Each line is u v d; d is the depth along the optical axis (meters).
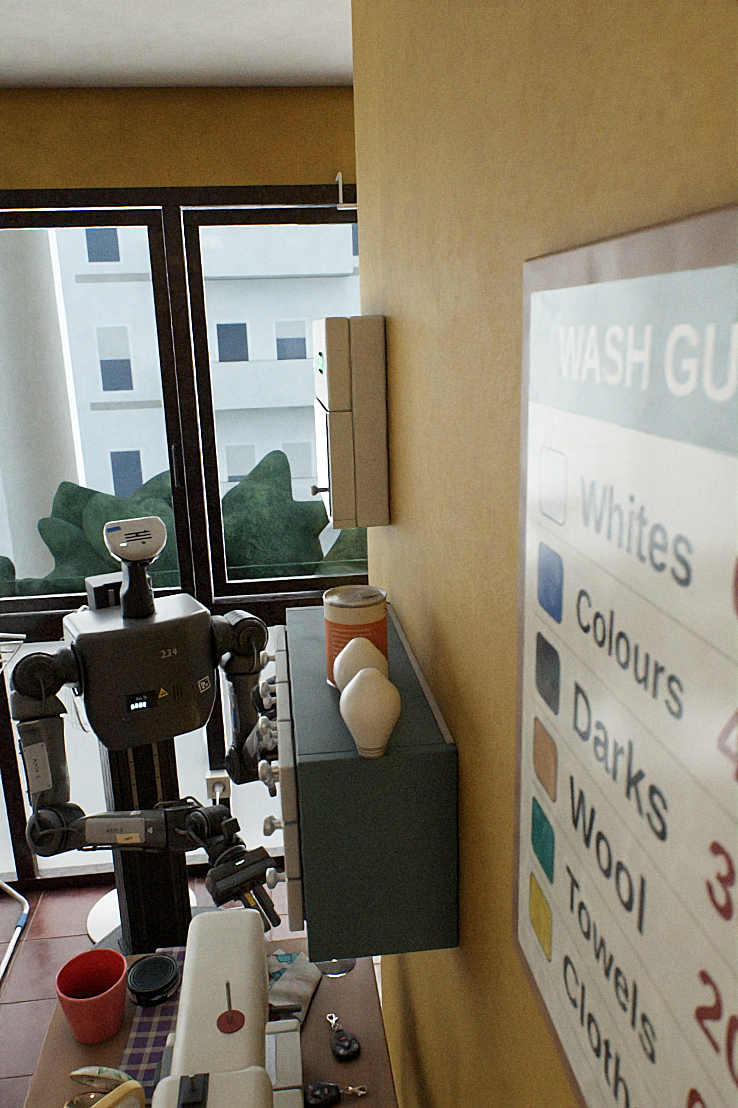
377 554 1.424
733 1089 0.307
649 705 0.358
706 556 0.303
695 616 0.314
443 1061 1.048
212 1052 0.911
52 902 2.781
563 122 0.454
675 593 0.329
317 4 1.735
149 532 1.727
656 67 0.347
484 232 0.626
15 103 2.248
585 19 0.416
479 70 0.613
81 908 2.747
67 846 1.615
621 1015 0.412
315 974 1.390
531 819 0.547
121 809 2.015
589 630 0.423
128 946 2.149
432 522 0.904
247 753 1.885
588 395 0.406
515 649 0.610
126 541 1.696
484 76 0.601
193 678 1.826
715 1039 0.319
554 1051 0.573
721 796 0.303
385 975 1.725
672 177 0.339
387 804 0.844
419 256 0.888
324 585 2.738
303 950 1.463
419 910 0.881
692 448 0.309
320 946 0.879
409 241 0.941
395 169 1.007
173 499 2.578
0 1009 2.345
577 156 0.437
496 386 0.618
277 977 1.381
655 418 0.337
